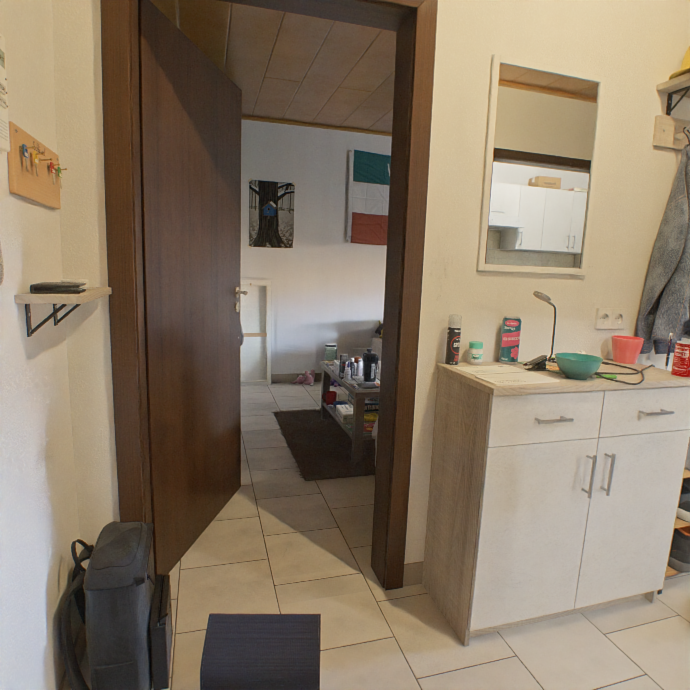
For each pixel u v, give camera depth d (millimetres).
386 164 4760
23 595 984
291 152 4501
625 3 1644
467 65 1525
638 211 1806
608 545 1574
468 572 1475
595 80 1644
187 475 1908
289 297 4728
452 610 1574
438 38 1484
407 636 1537
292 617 1181
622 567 1612
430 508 1729
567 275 1764
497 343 1729
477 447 1423
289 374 4850
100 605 1136
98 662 1156
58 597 1215
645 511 1596
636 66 1699
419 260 1575
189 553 1940
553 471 1453
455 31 1495
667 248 1727
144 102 1458
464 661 1441
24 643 978
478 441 1417
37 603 1064
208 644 1121
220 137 2016
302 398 4295
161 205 1597
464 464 1496
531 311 1746
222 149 2044
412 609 1664
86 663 1374
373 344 4958
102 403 1393
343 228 4760
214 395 2126
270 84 3517
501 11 1525
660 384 1501
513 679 1378
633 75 1701
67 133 1254
